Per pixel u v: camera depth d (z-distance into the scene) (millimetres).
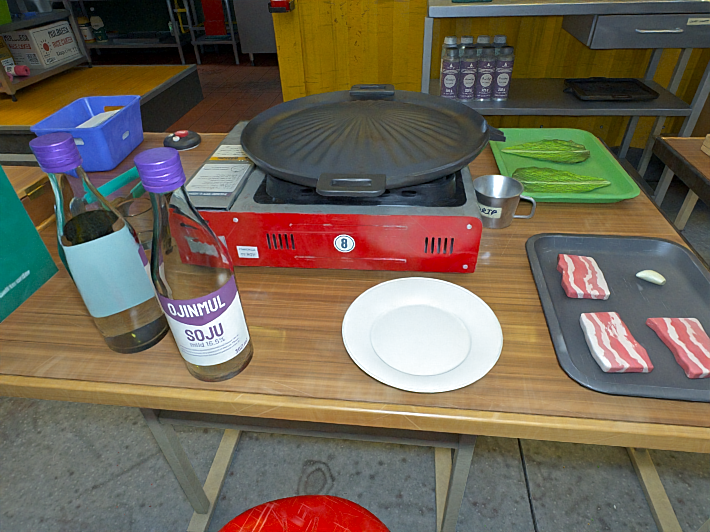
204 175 564
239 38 4504
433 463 1119
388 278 534
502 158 782
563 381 407
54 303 518
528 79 2013
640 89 1804
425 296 490
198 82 3535
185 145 864
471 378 389
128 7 4874
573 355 426
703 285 483
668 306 475
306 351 446
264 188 536
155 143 904
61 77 3312
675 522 967
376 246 506
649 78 1944
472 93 1781
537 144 819
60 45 3258
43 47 3112
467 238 488
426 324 464
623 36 1518
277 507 599
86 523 1032
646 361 405
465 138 547
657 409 380
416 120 545
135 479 1112
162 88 3027
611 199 644
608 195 633
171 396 410
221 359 400
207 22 4275
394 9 1975
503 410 385
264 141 563
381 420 394
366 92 679
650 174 2257
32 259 512
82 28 4580
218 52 4995
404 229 487
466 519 1011
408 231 489
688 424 368
